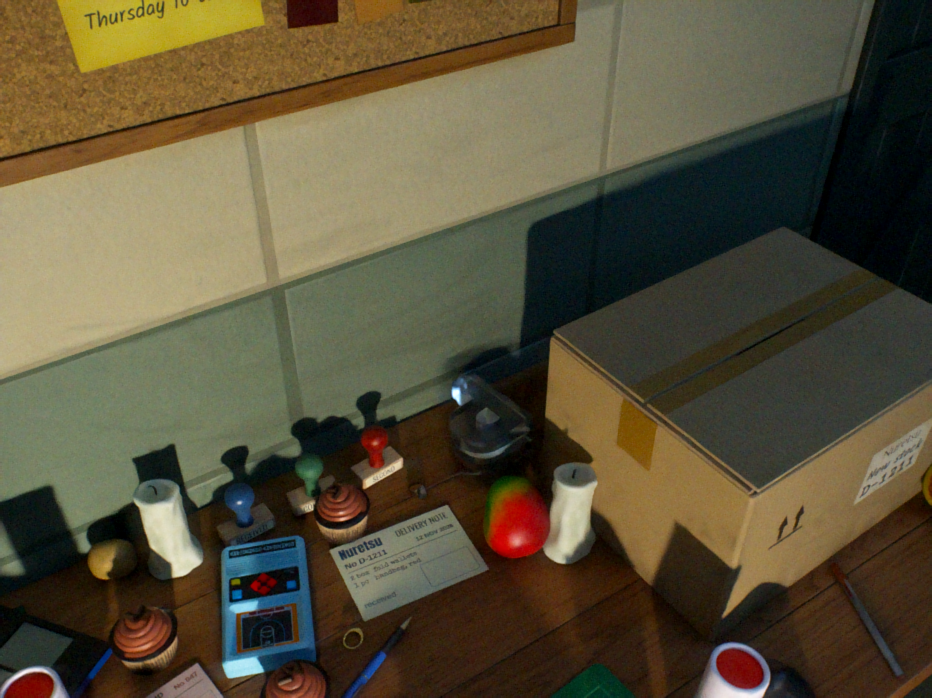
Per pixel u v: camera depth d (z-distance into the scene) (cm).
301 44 81.5
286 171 89.4
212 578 98.9
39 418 88.9
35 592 97.5
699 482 83.7
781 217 143.0
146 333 90.6
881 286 101.8
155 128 77.6
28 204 77.2
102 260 83.6
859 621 94.0
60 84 72.1
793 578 96.7
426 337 113.0
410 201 100.0
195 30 75.6
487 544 102.3
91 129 75.3
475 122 99.2
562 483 94.1
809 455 81.2
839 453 84.8
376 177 95.8
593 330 95.8
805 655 90.9
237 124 81.6
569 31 96.8
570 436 100.1
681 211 127.9
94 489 97.2
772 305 99.1
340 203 95.0
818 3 120.1
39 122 72.7
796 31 120.7
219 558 101.0
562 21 95.6
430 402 120.0
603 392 91.4
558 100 104.1
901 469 98.6
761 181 134.8
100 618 94.9
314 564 100.3
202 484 105.5
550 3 94.2
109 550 96.1
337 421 112.4
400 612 95.3
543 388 123.2
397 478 110.3
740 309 98.6
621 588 97.5
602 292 127.8
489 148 102.2
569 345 94.5
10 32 68.1
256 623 91.5
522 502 97.8
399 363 112.8
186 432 100.0
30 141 73.1
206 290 91.6
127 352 90.5
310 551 101.7
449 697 87.7
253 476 109.3
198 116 79.2
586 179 113.9
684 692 87.9
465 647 92.0
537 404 120.7
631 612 95.1
